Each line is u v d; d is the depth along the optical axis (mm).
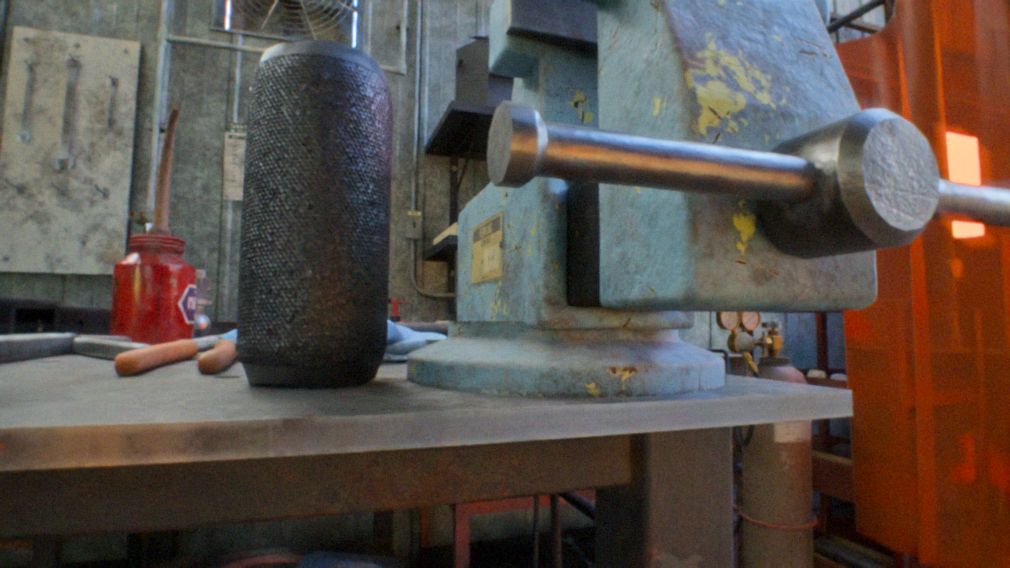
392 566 1596
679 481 311
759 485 1448
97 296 1734
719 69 171
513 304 288
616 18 202
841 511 2645
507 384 247
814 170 141
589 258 239
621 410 224
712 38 176
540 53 263
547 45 264
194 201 1847
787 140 164
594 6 265
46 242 1675
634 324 269
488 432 205
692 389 259
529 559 1846
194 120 1864
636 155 123
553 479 299
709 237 160
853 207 135
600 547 350
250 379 269
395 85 2106
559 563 713
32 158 1676
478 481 285
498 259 314
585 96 268
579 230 249
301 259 259
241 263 272
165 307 619
